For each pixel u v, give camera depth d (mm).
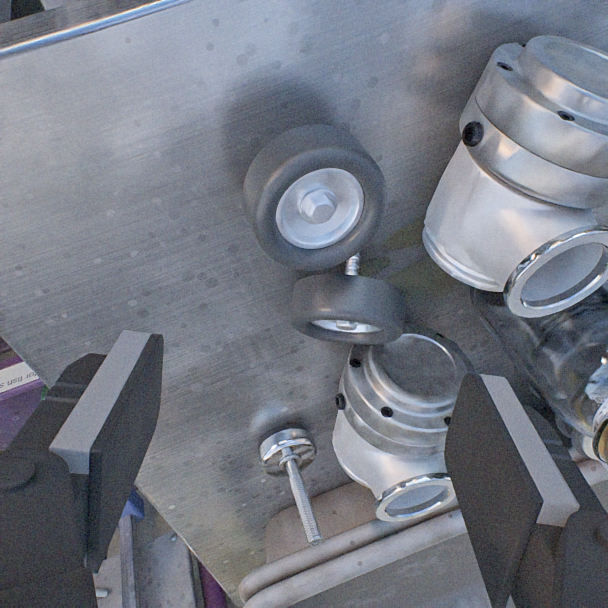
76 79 237
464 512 113
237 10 238
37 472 77
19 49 227
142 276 301
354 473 382
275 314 344
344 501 467
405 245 339
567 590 73
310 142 239
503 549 95
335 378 397
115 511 98
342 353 383
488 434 106
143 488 409
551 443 109
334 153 237
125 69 239
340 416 376
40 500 73
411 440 328
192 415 378
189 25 236
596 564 77
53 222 270
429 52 272
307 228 266
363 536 424
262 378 375
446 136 302
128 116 250
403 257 345
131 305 310
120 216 277
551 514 89
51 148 250
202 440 396
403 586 597
